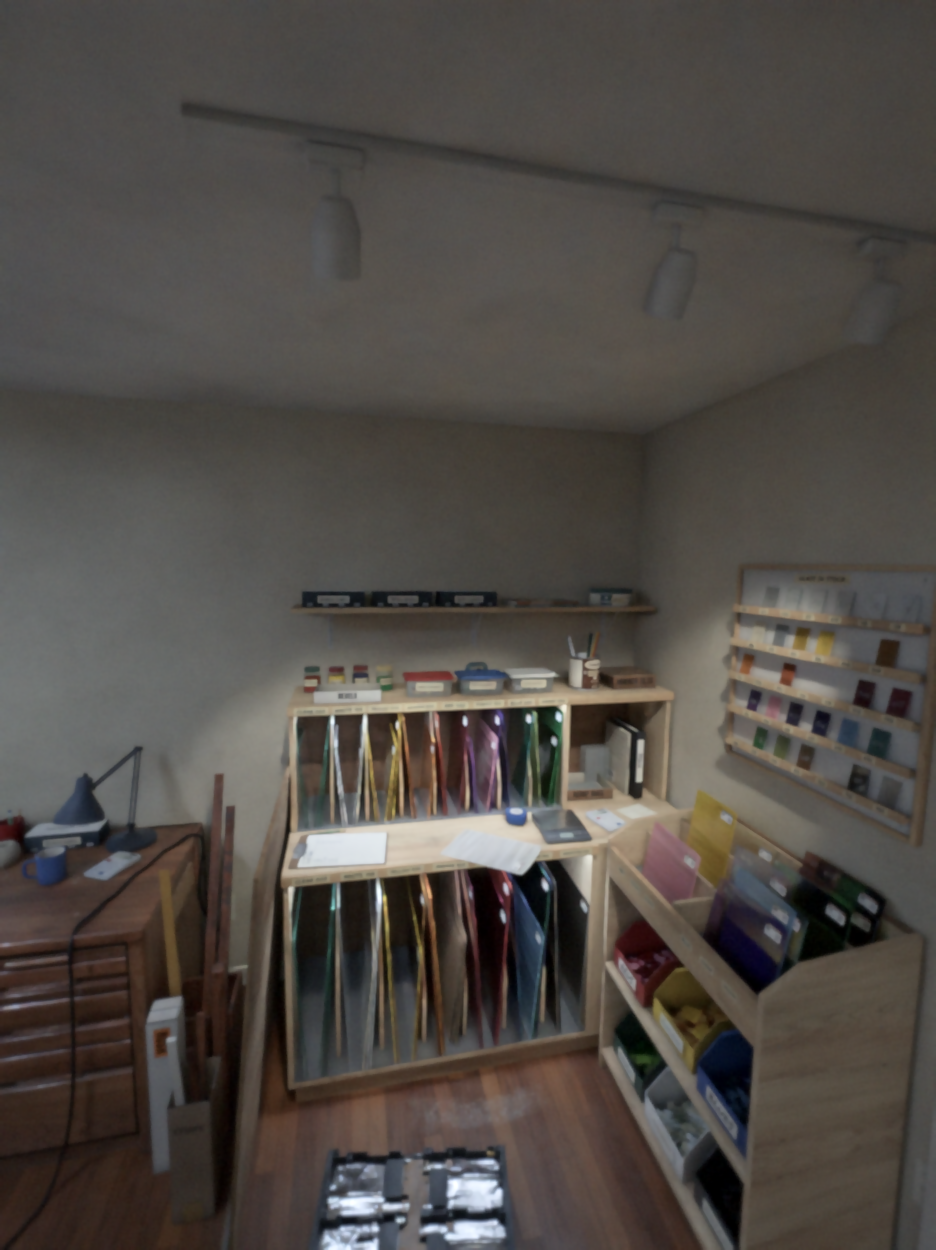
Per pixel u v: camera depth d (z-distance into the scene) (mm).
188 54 681
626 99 739
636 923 2012
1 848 1964
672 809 2328
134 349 1636
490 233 1041
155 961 1818
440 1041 2016
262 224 1022
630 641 2694
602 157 844
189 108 755
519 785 2448
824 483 1620
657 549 2493
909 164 850
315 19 635
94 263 1164
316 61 688
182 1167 1551
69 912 1726
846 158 839
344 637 2400
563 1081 2019
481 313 1372
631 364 1705
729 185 902
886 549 1436
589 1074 2048
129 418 2137
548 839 2030
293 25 643
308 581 2343
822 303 1298
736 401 1979
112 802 2271
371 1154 1761
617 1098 1957
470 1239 1427
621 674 2395
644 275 1184
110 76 714
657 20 631
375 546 2387
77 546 2145
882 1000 1327
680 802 2342
